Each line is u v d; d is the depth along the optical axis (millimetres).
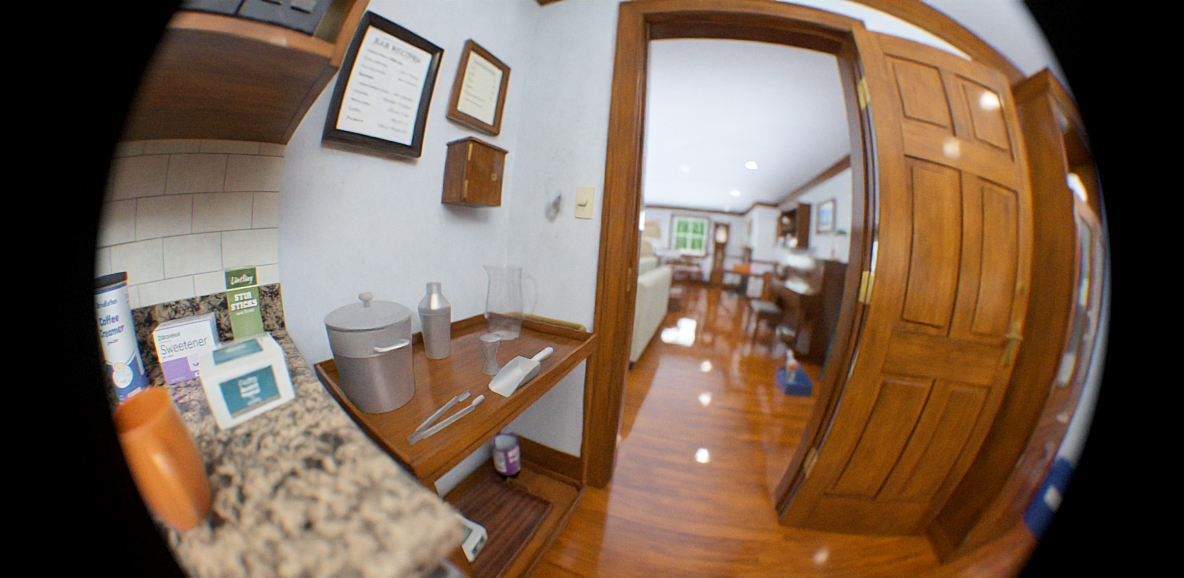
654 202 8389
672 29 856
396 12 397
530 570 559
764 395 1991
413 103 564
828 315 2440
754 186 4628
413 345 687
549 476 1035
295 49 96
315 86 171
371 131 478
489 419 410
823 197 3132
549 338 884
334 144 410
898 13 350
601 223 949
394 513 127
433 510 143
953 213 419
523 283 1116
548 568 664
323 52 128
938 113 373
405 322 422
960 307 424
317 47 118
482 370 618
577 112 949
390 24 383
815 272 2648
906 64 397
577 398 1098
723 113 2168
